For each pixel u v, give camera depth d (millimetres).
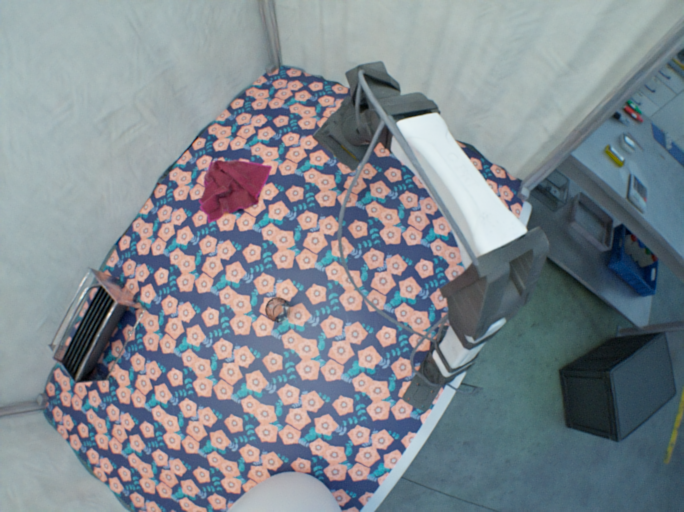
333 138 504
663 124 1399
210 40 594
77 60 342
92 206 566
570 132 534
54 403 578
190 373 632
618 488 1144
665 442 1203
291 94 843
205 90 701
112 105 478
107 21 338
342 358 652
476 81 585
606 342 1408
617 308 1246
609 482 1163
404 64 674
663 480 1123
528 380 1373
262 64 832
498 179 779
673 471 1133
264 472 576
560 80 442
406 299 688
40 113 328
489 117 676
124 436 575
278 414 616
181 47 532
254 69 819
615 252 1283
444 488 1224
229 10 570
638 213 716
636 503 1097
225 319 668
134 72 470
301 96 841
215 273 695
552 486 1191
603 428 1001
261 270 699
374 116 347
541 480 1207
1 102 255
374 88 368
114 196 618
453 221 232
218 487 558
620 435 885
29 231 423
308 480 507
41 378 572
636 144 803
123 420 587
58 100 348
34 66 274
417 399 620
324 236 722
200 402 615
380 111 237
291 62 867
